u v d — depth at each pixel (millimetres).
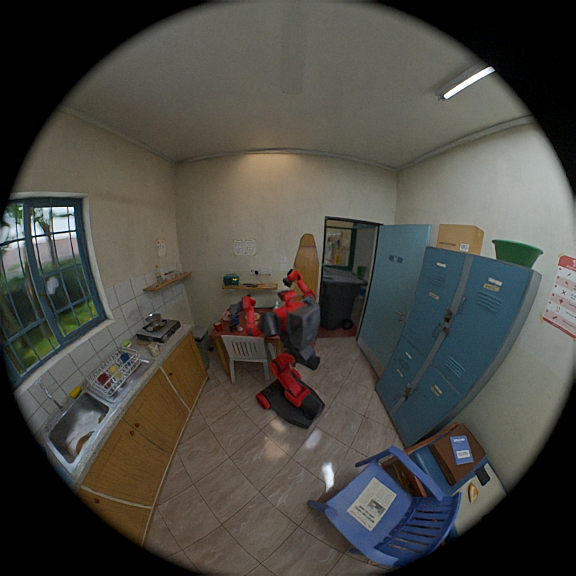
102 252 719
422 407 813
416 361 1004
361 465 732
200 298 2090
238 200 1659
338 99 636
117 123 405
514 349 388
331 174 1586
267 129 1051
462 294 651
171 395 931
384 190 1650
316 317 1012
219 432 1067
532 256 237
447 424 744
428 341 911
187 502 405
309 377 1840
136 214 1019
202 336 1988
